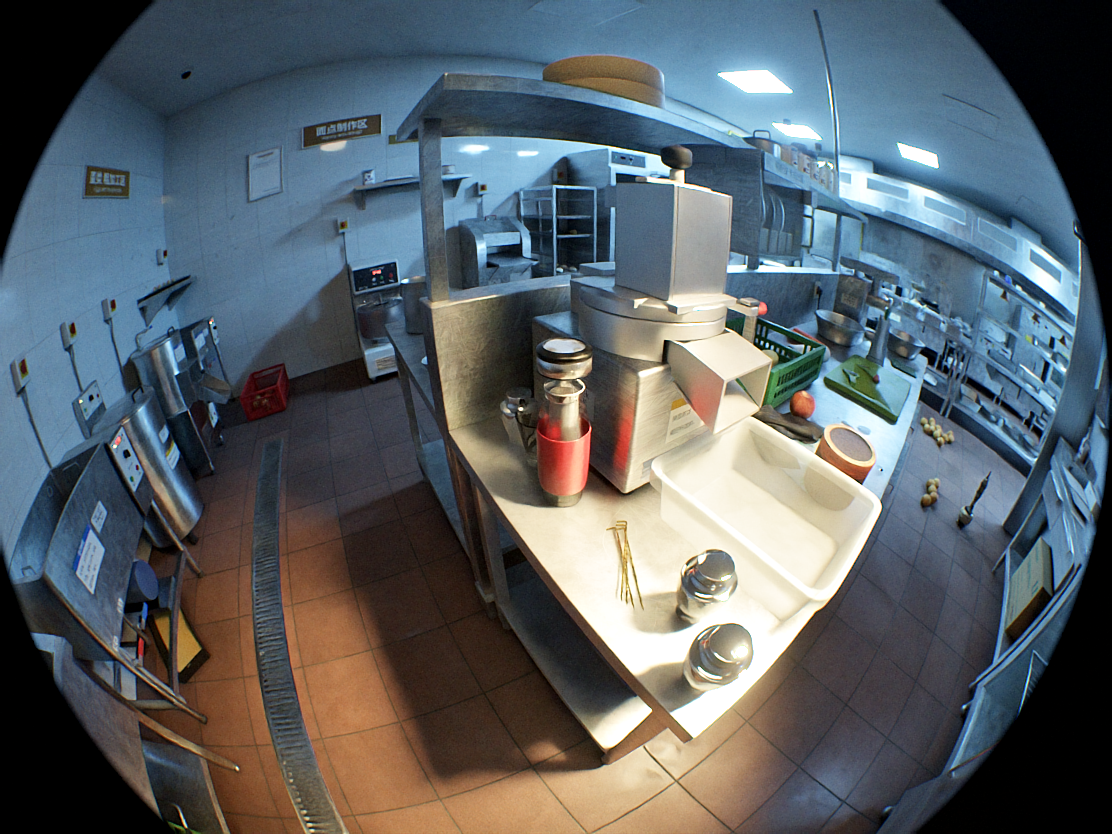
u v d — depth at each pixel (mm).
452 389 748
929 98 791
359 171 2499
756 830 360
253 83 1470
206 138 1486
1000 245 1451
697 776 612
